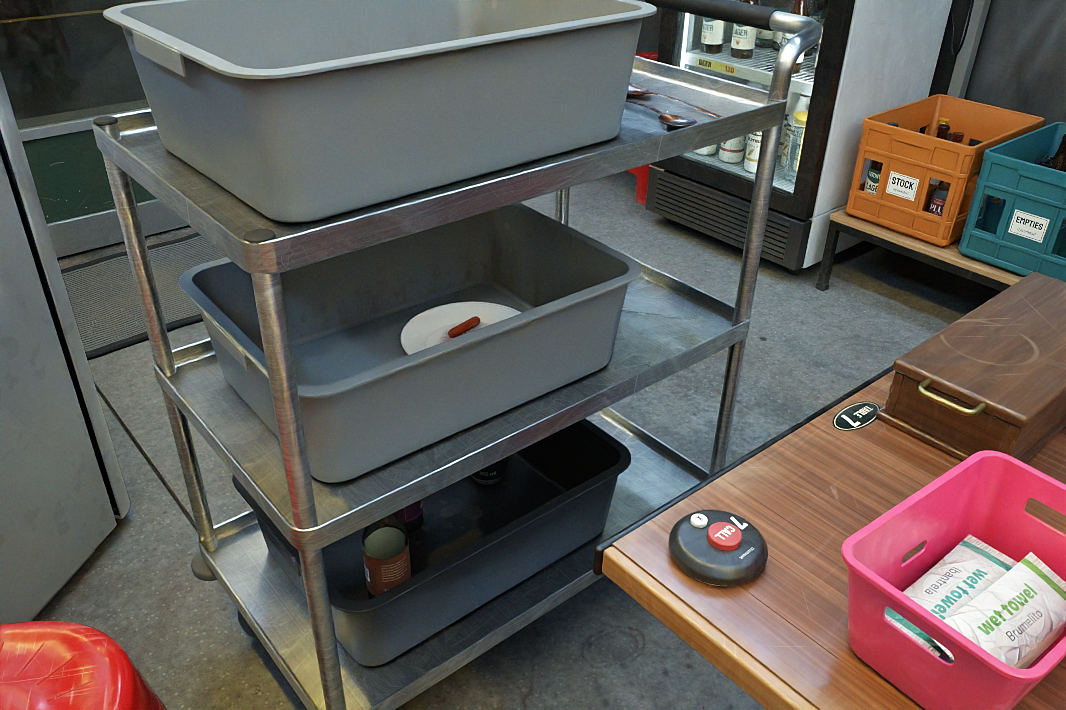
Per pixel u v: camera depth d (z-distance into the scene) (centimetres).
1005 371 76.1
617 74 100.6
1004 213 216.3
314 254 78.0
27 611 146.4
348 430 97.3
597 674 144.8
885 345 236.7
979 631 54.7
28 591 146.0
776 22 120.7
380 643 116.4
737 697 141.5
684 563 63.4
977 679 49.0
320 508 98.0
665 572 64.0
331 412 94.5
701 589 62.7
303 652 121.5
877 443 77.6
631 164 100.0
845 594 62.5
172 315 243.5
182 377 120.1
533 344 110.4
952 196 224.8
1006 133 227.3
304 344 127.2
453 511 145.9
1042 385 74.3
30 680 88.5
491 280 144.1
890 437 78.4
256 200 83.9
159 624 152.3
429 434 106.5
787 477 73.5
